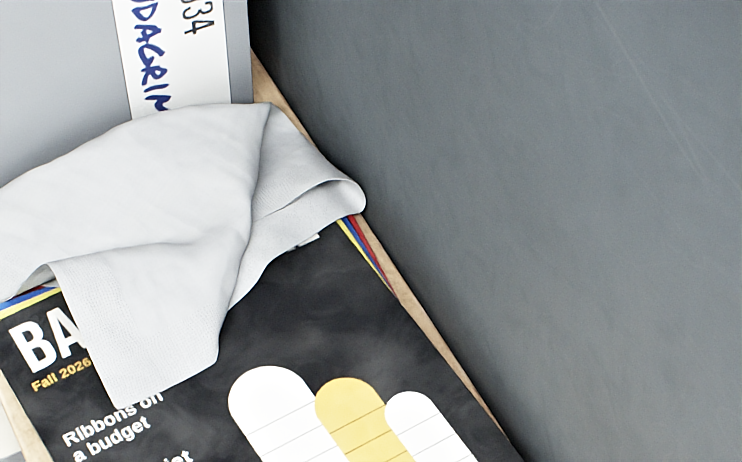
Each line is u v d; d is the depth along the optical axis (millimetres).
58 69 757
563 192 580
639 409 597
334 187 830
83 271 729
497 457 722
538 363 680
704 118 461
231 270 761
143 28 764
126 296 736
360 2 703
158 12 760
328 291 774
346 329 761
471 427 731
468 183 670
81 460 709
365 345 756
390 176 767
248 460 714
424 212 741
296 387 739
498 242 665
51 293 771
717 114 453
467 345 762
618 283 568
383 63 708
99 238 787
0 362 738
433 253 753
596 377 624
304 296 772
